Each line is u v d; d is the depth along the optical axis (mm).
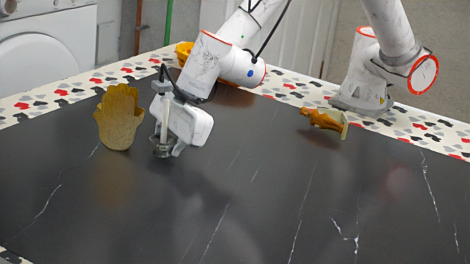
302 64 3548
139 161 1513
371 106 1954
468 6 3333
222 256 1213
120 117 1512
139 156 1536
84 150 1530
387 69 1820
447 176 1638
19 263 1125
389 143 1782
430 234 1374
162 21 2948
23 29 2067
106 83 1935
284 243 1277
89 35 2332
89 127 1646
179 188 1423
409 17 3505
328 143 1733
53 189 1356
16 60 2024
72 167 1450
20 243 1175
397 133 1855
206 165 1536
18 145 1513
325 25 3642
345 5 3674
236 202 1398
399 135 1844
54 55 2155
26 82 2082
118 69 2056
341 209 1424
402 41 1736
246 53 1559
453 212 1473
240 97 1960
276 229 1320
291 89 2080
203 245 1238
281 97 2004
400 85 1831
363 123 1893
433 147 1796
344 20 3702
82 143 1561
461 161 1731
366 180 1564
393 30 1706
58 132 1599
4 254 1143
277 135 1740
